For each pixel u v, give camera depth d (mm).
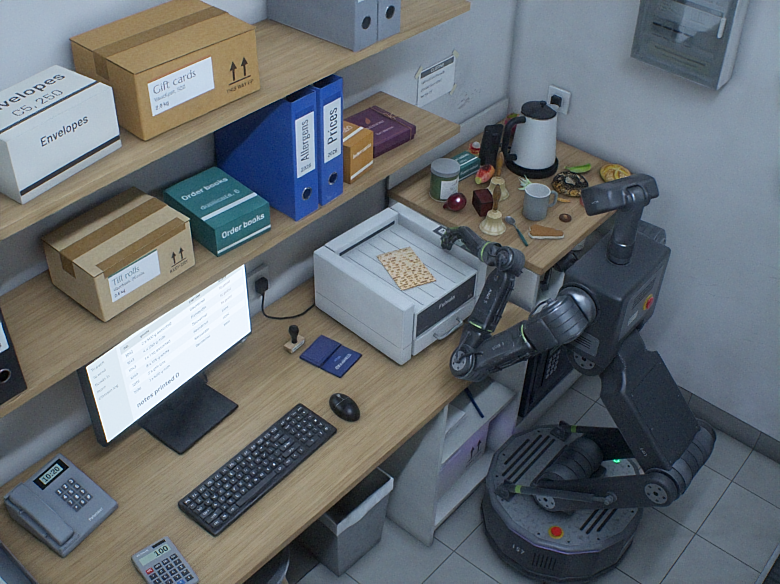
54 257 1847
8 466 2143
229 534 2069
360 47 2012
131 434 2293
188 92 1708
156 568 1968
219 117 1766
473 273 2558
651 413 2346
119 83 1648
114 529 2065
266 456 2225
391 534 2945
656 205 3033
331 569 2815
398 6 2047
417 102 2818
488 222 2718
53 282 1919
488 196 2791
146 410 2189
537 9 2967
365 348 2563
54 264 1865
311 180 2099
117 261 1791
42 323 1834
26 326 1826
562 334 2125
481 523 2985
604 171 2966
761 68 2526
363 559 2868
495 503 2751
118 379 2052
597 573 2737
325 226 2745
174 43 1689
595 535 2659
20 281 1928
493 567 2852
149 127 1678
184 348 2214
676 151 2873
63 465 2124
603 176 2960
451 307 2552
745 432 3233
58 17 1701
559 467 2714
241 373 2475
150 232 1867
